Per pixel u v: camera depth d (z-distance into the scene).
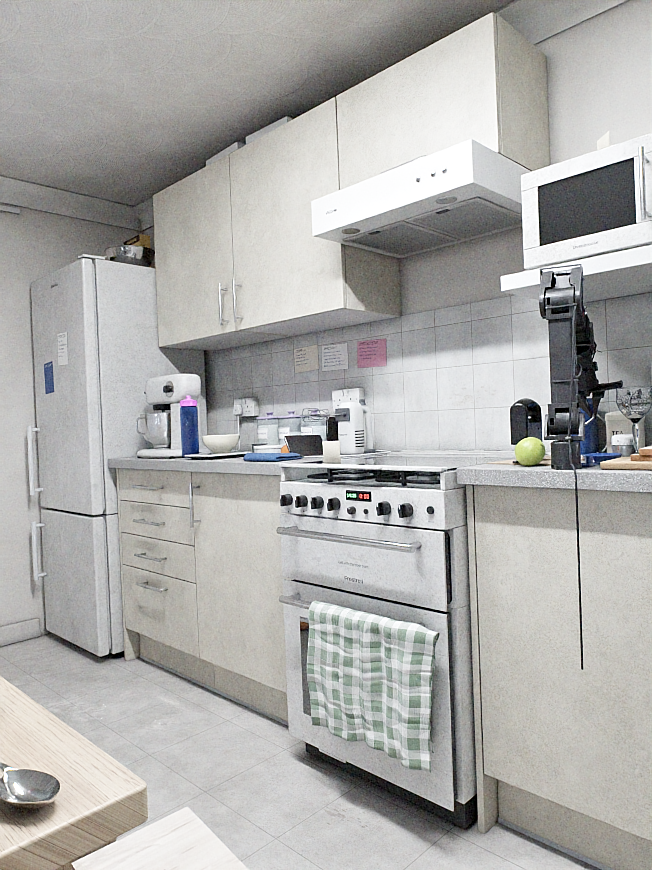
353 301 2.186
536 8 1.916
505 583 1.492
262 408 2.959
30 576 3.199
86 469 2.790
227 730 2.143
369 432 2.359
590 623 1.353
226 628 2.283
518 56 1.818
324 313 2.247
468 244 2.167
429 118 1.879
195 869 0.162
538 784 1.450
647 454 1.293
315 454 2.254
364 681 1.589
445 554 1.531
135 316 2.927
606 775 1.340
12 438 3.151
